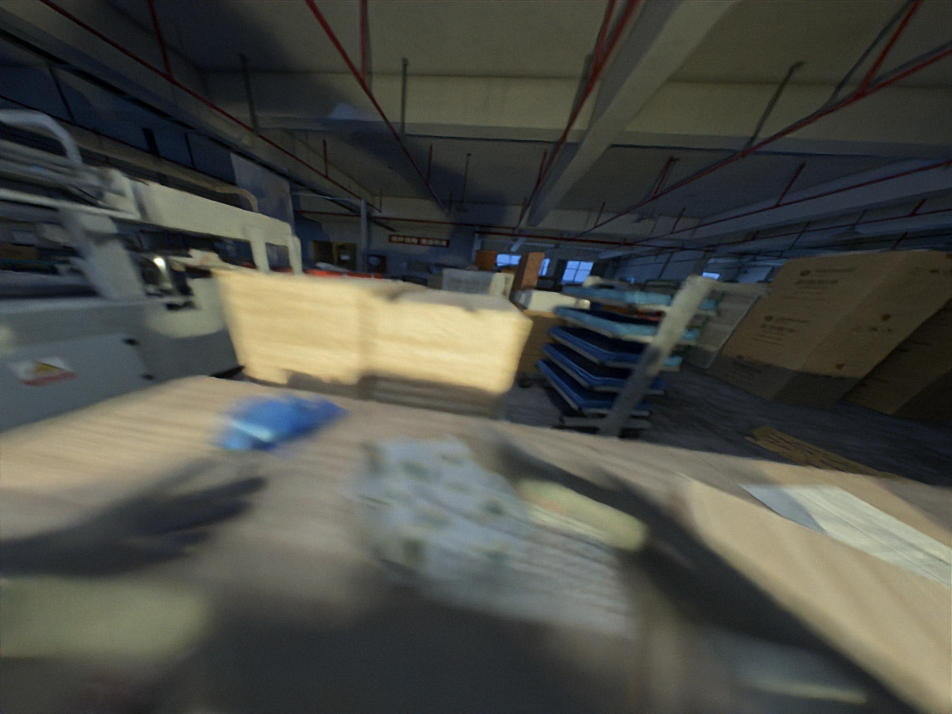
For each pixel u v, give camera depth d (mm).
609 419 1137
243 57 2437
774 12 1636
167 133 4219
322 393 478
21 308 769
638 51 1607
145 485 232
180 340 1170
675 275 7625
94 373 924
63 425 305
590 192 4964
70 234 877
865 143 2251
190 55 2481
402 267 8354
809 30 1720
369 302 404
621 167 3854
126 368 1007
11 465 246
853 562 146
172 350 1147
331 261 9730
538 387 1809
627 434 1220
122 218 935
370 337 436
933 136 2155
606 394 1315
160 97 2423
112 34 2059
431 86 2463
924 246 4757
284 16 1988
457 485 253
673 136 2418
